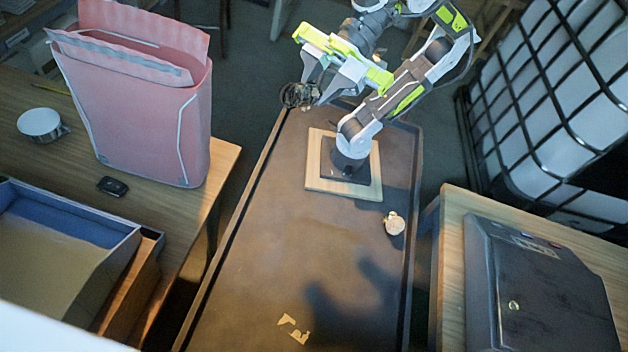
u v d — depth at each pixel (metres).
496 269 0.744
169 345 1.367
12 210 0.625
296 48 2.692
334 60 0.575
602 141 1.468
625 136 1.394
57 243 0.610
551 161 1.653
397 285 0.815
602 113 1.421
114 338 0.636
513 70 2.076
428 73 0.756
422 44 3.144
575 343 0.681
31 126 0.930
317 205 0.897
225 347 0.664
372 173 0.980
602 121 1.428
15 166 0.875
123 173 0.930
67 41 0.619
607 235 1.953
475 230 0.860
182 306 1.461
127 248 0.596
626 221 1.860
